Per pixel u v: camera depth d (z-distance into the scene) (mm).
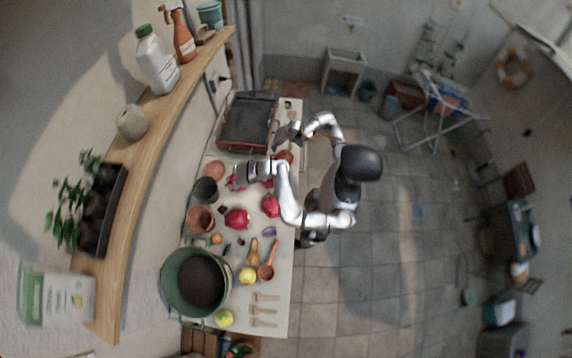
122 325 313
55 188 193
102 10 206
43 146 159
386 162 2045
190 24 586
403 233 1646
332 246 1581
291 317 1267
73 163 243
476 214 1746
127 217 280
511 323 751
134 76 403
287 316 632
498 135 1629
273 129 1081
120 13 264
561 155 625
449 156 2178
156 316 497
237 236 786
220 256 737
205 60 532
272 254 709
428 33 1633
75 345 125
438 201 1828
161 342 475
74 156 245
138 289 437
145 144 363
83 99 247
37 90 122
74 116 231
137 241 474
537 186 964
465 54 1669
